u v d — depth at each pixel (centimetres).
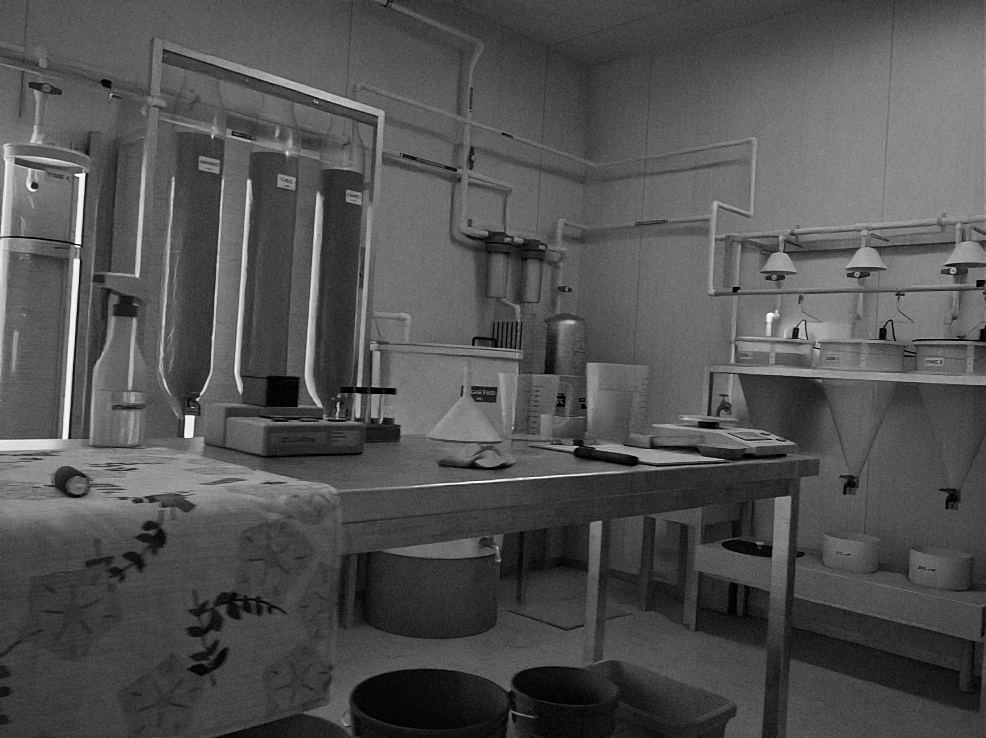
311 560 92.3
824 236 366.3
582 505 132.9
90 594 76.1
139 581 79.1
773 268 349.5
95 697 76.7
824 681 300.6
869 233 330.5
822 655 329.9
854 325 355.3
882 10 353.6
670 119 425.0
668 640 337.1
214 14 311.3
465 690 158.6
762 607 377.8
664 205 425.0
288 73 333.6
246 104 321.5
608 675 209.2
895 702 284.4
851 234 358.1
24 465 99.9
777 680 181.8
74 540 75.2
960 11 332.2
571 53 446.1
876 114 353.2
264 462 117.5
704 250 407.6
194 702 83.3
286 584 90.1
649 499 145.7
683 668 305.3
